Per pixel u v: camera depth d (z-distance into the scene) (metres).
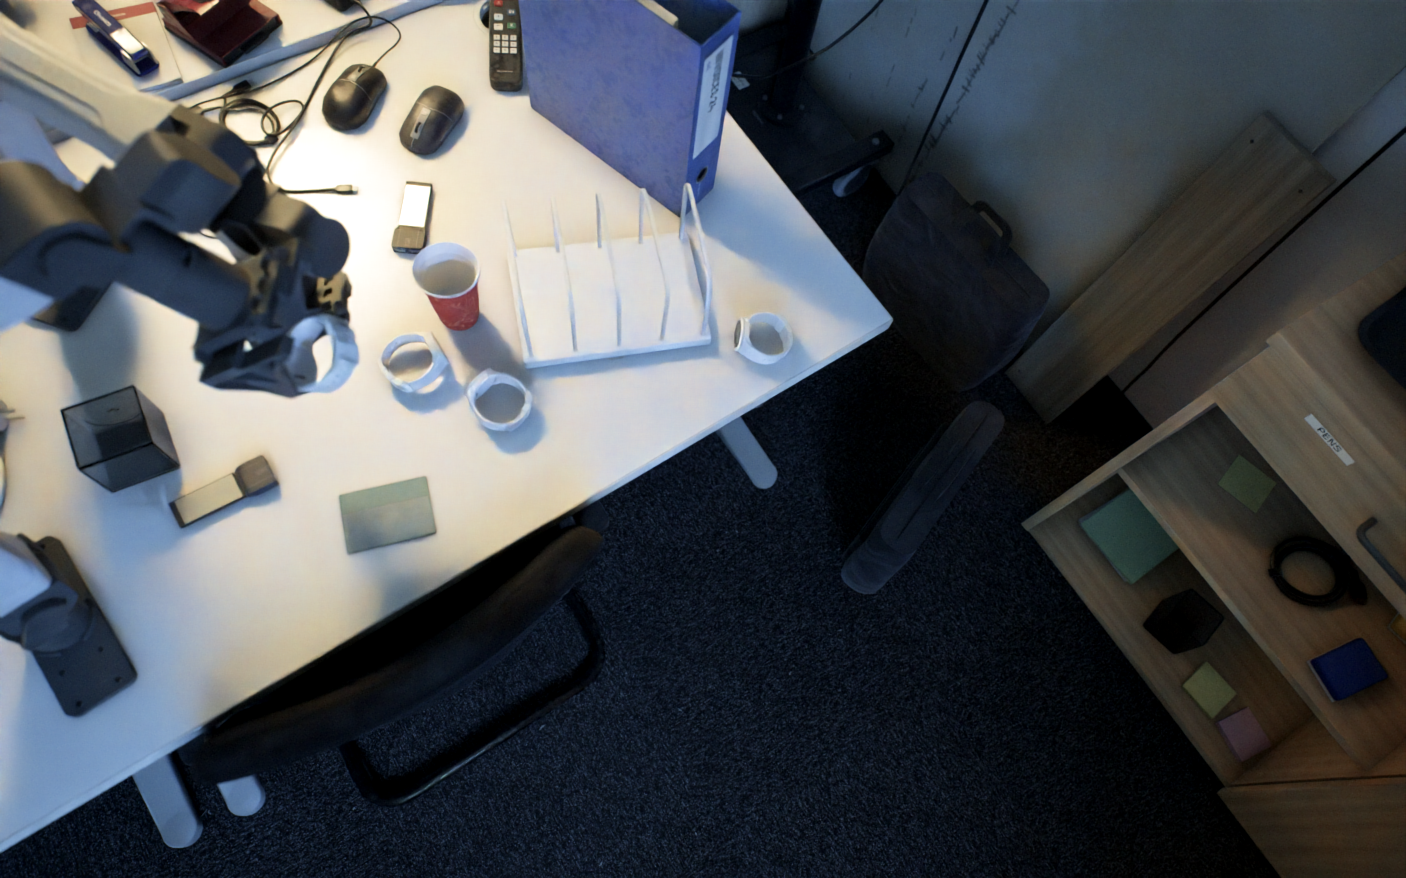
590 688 1.781
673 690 1.797
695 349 1.259
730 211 1.354
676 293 1.269
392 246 1.251
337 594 1.081
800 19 1.929
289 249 0.812
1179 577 1.918
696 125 1.172
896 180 2.301
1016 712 1.857
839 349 1.285
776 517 1.958
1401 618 1.549
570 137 1.372
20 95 0.805
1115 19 1.625
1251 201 1.534
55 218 0.637
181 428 1.137
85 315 1.174
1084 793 1.813
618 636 1.824
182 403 1.149
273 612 1.066
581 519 1.248
